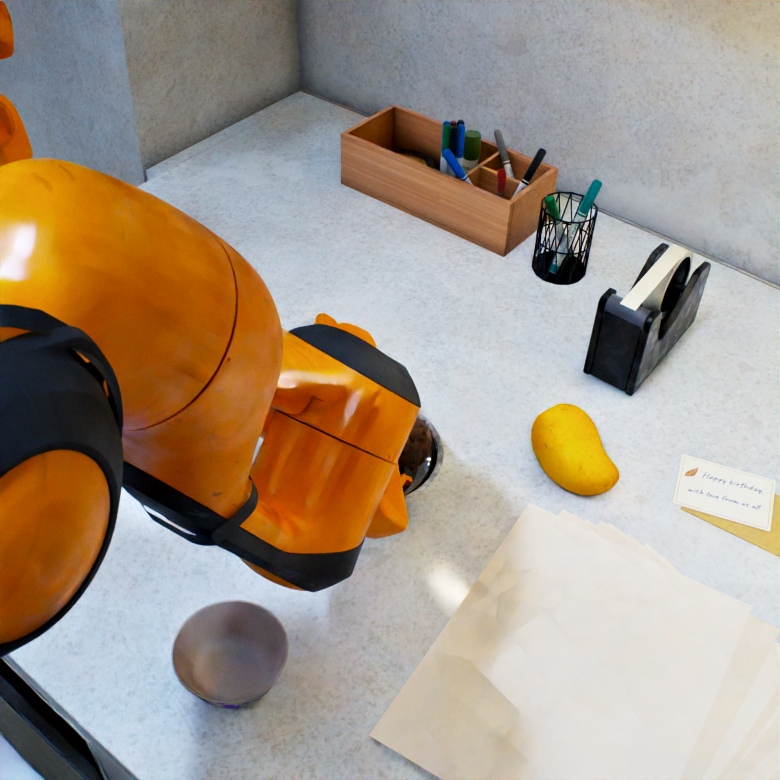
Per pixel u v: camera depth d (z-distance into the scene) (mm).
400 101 1490
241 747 757
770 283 1233
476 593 868
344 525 645
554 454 942
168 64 1353
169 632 835
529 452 1005
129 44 1278
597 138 1294
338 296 1194
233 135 1495
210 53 1410
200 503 501
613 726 772
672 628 842
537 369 1102
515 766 745
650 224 1316
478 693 794
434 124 1366
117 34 1267
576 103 1285
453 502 953
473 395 1068
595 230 1318
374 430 643
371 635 839
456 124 1245
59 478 283
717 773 740
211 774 739
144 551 900
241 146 1469
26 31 1412
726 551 912
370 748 760
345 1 1446
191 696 790
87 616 844
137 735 761
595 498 960
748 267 1249
